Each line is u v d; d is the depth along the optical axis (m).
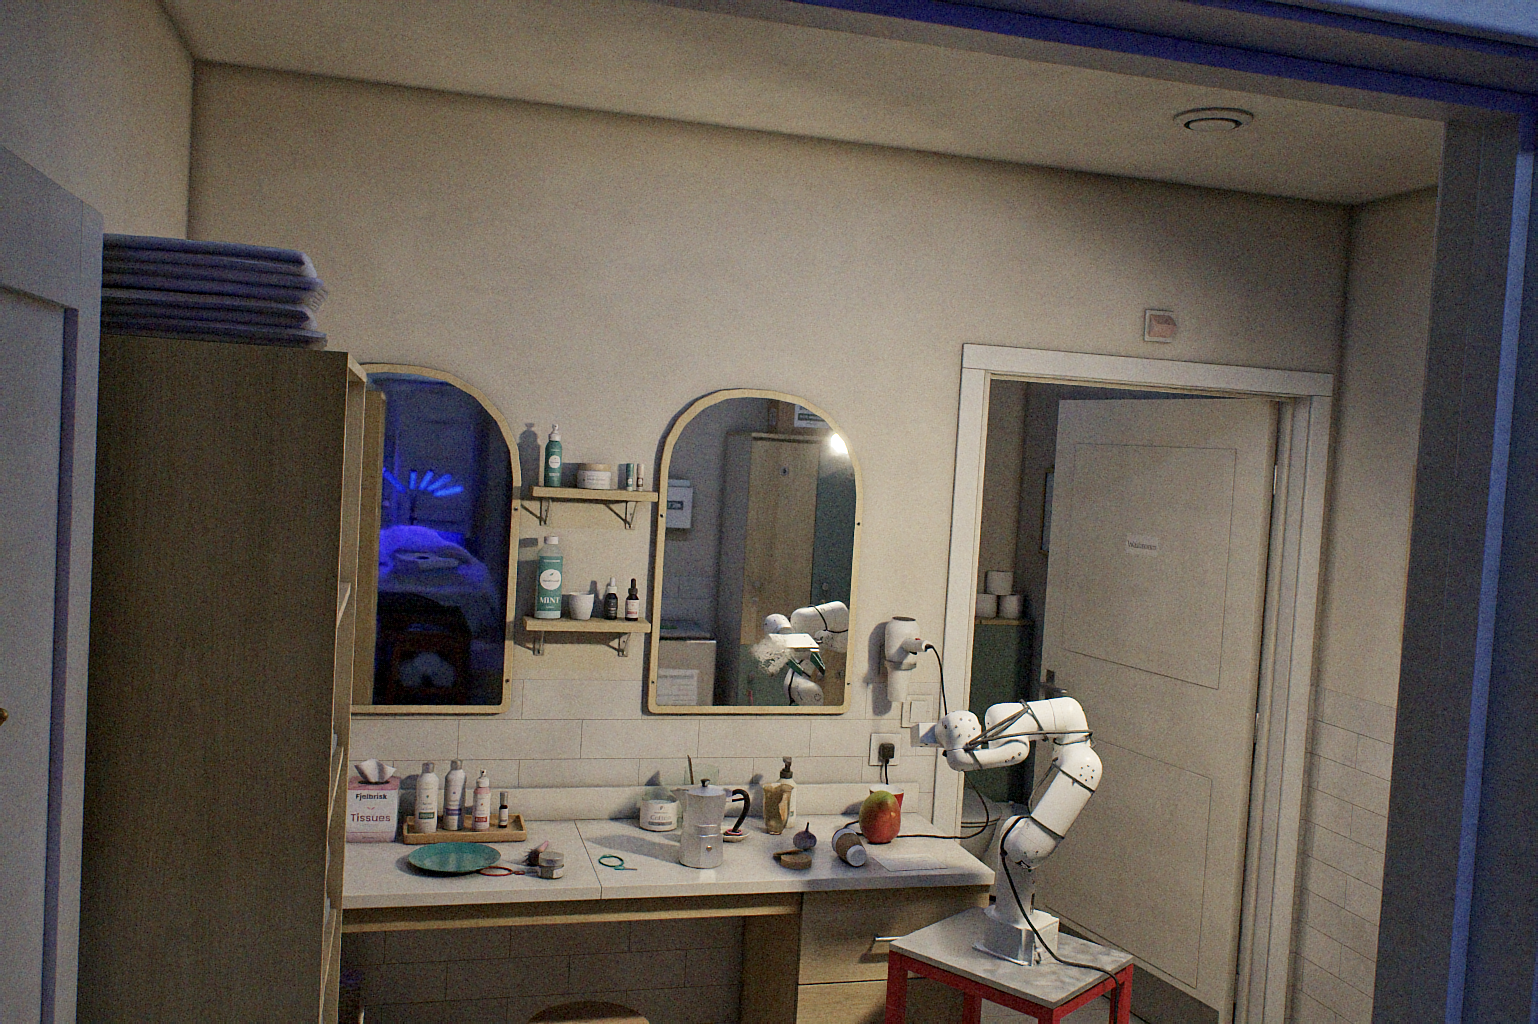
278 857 1.695
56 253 1.345
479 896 2.734
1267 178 3.504
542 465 3.210
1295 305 3.757
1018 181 3.504
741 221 3.307
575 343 3.214
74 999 1.571
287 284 1.784
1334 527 3.805
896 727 3.503
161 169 2.633
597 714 3.284
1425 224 3.514
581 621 3.163
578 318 3.212
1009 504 5.754
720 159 3.284
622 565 3.278
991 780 5.567
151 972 1.662
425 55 2.803
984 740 2.694
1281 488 3.869
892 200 3.412
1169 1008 4.179
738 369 3.328
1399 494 3.562
